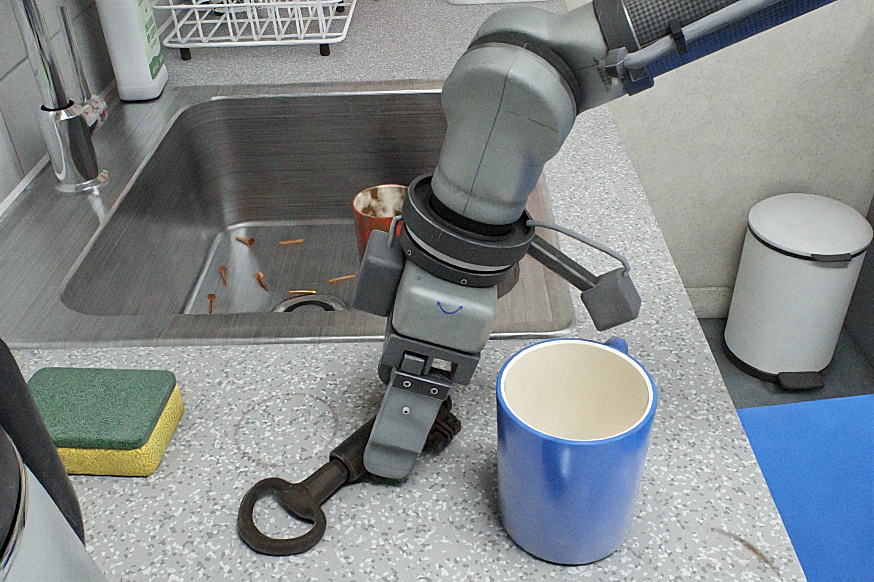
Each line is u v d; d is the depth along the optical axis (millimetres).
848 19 1663
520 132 372
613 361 436
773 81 1739
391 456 466
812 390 1861
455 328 409
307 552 449
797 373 1844
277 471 498
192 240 973
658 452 500
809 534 654
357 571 438
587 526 414
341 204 1068
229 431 528
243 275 984
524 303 627
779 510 674
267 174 1047
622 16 346
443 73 1038
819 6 341
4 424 324
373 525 463
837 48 1697
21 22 714
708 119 1791
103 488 492
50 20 886
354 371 572
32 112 844
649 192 1896
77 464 494
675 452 500
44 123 759
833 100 1763
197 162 1005
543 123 364
